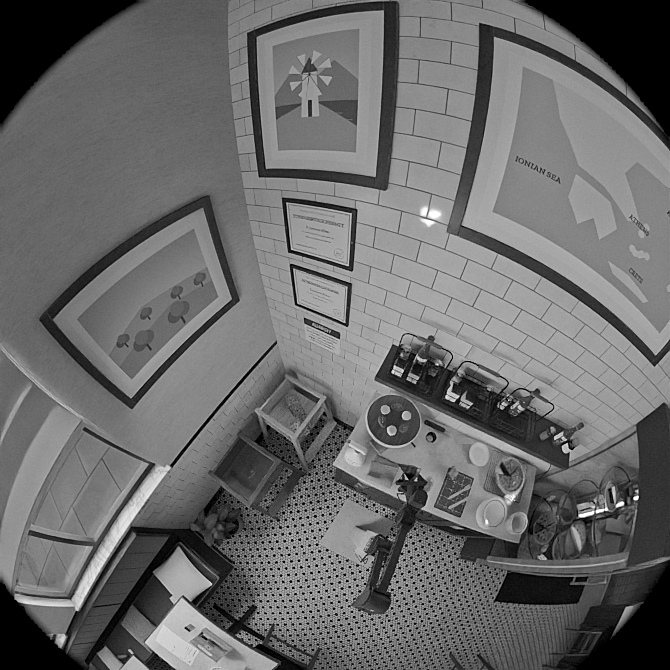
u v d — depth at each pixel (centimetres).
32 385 32.3
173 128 42.4
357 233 75.4
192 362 102.0
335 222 75.6
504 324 67.2
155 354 79.6
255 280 118.6
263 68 36.6
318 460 199.5
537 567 56.3
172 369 92.0
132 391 73.8
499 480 99.2
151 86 24.8
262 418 158.2
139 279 61.7
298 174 65.2
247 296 118.6
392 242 71.1
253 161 70.3
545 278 46.7
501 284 59.2
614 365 43.6
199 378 110.1
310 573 138.1
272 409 167.1
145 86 23.2
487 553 104.2
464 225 53.0
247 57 33.8
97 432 61.6
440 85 28.1
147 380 79.5
